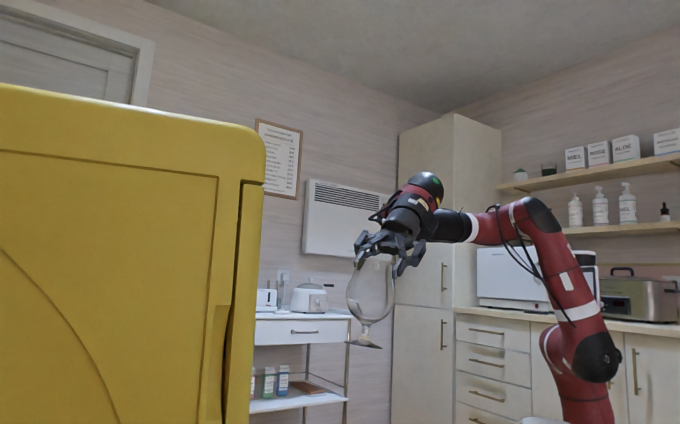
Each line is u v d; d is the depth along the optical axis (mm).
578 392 1246
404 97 3075
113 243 841
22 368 771
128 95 2093
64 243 808
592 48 2334
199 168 913
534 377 1950
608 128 2293
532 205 1164
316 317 1973
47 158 816
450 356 2361
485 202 2675
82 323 802
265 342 1822
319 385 2228
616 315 1833
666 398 1537
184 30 2243
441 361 2408
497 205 1237
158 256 871
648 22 2088
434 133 2714
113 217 848
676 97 2053
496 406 2087
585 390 1238
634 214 2029
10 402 757
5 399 755
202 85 2265
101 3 2026
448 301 2427
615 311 1828
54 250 800
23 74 1893
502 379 2081
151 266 863
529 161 2657
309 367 2437
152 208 879
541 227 1136
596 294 1208
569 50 2366
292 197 2478
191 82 2232
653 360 1585
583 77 2447
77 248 816
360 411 2602
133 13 2104
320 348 2493
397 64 2619
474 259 2550
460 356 2305
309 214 2456
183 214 902
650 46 2179
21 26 1898
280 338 1864
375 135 2929
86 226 827
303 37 2384
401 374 2653
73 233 816
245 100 2398
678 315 1898
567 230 2208
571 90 2496
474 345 2242
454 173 2538
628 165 2012
